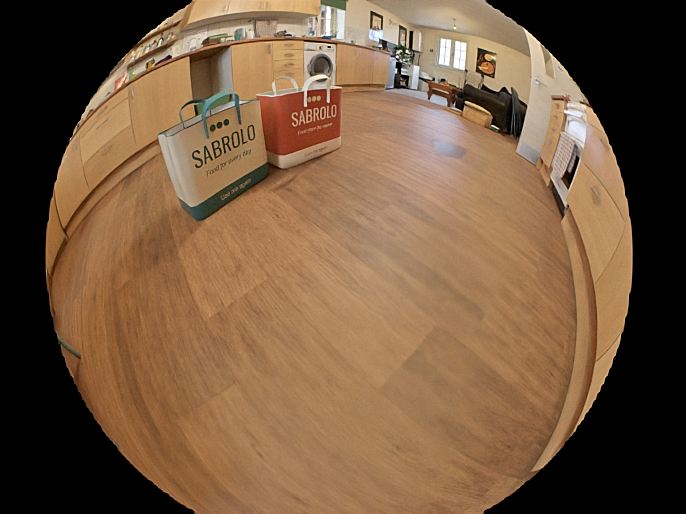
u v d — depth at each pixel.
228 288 0.482
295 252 0.561
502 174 1.030
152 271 0.498
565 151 0.627
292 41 1.511
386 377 0.365
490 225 0.672
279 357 0.386
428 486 0.194
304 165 0.884
